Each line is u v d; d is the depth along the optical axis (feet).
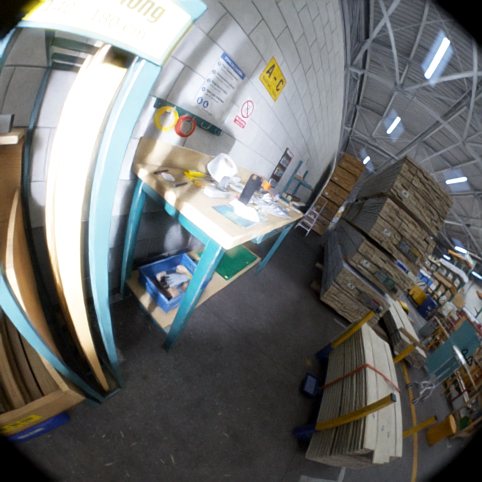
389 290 5.402
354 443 0.984
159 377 2.303
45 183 1.178
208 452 1.351
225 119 3.047
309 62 3.324
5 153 0.485
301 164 8.865
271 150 5.459
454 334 4.157
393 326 6.574
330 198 19.567
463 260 15.861
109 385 1.645
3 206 0.688
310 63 3.390
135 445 1.000
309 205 28.963
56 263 0.935
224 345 3.587
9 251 0.475
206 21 1.134
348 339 3.863
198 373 2.731
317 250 14.561
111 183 0.417
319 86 4.800
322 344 4.872
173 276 3.525
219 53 1.766
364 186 11.627
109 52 0.200
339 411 1.946
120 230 2.717
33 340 0.302
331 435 1.485
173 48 0.258
